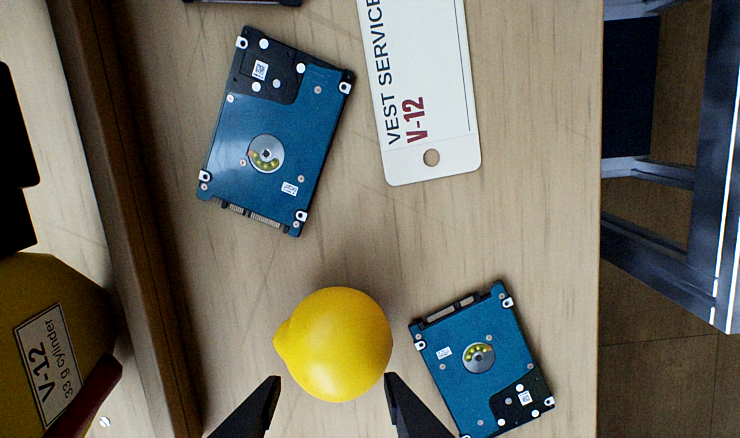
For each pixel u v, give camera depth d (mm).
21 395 187
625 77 842
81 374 224
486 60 239
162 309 255
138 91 243
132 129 242
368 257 265
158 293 253
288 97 237
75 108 212
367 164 252
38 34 219
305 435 293
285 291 270
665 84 1085
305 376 218
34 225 242
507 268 266
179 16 234
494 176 253
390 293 270
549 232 261
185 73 241
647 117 859
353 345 215
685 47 1065
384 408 288
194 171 253
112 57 229
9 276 189
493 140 249
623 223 515
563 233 261
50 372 203
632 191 1146
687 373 1268
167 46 237
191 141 249
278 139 243
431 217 259
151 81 242
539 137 248
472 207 257
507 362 273
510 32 235
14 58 222
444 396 279
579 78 241
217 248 264
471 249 263
